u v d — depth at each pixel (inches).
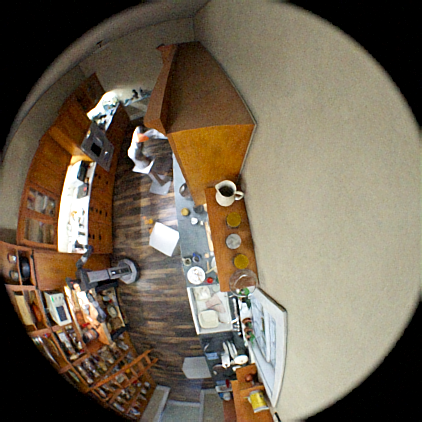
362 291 4.34
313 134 7.91
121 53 41.75
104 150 89.19
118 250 98.92
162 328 84.51
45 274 27.37
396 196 2.30
